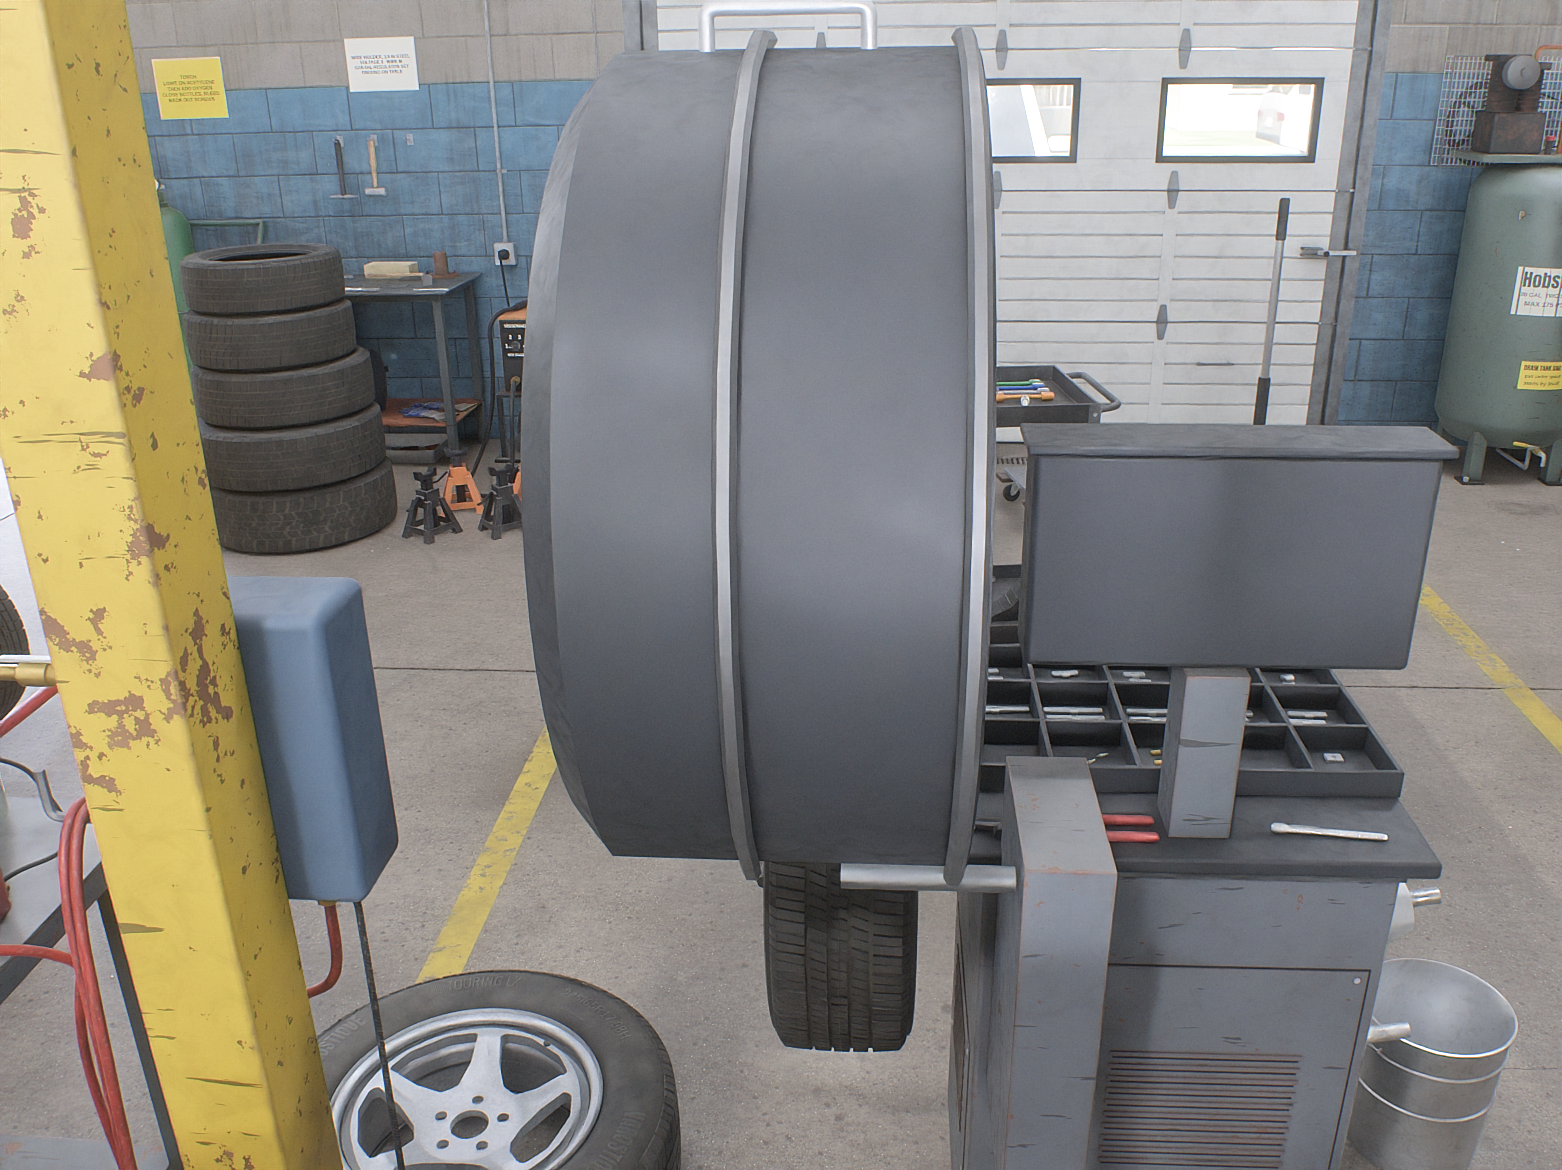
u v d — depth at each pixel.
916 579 1.178
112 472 0.902
